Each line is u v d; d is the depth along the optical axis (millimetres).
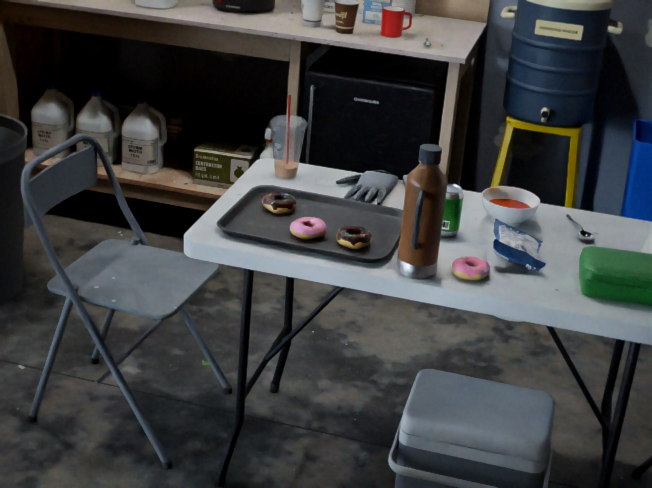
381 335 3604
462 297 2335
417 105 3638
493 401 2664
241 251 2441
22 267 3693
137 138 4084
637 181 3791
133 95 4574
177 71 4472
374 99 3671
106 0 3908
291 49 3690
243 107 4457
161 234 4211
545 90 3675
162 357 3374
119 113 4364
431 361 3472
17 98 4164
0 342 3383
